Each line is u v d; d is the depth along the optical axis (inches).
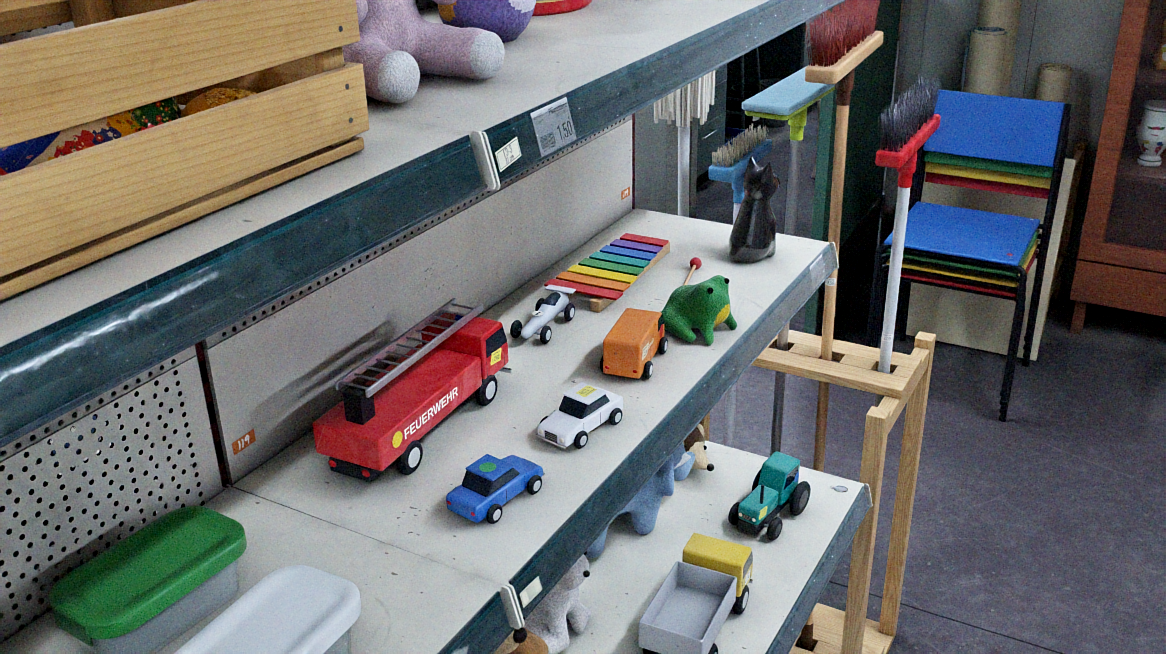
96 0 34.54
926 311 157.06
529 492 47.33
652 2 54.47
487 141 34.47
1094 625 104.12
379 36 38.76
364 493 47.91
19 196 22.95
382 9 38.65
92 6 34.46
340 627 36.77
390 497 47.62
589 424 51.27
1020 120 136.01
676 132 192.52
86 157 24.17
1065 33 156.23
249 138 28.26
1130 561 112.47
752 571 70.31
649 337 56.65
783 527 74.38
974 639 102.82
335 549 44.36
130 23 24.47
